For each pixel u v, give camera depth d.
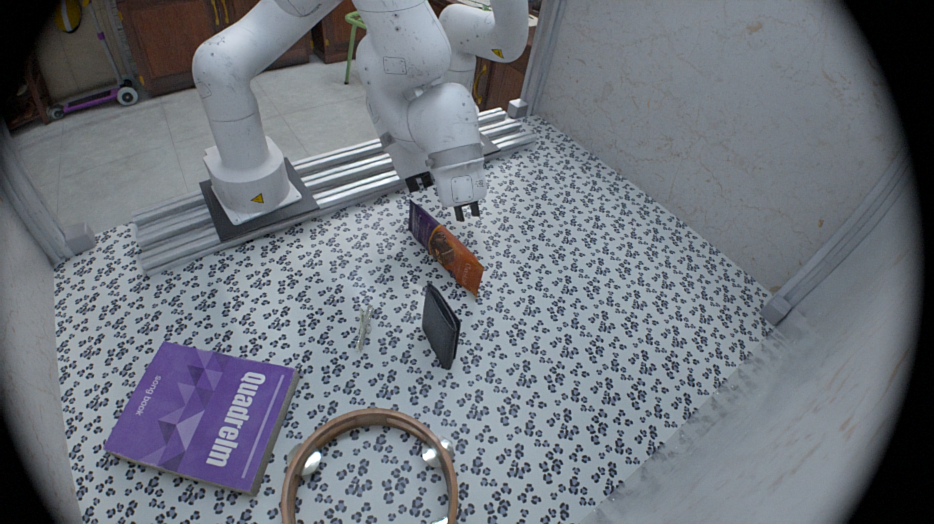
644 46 0.800
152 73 2.230
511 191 0.888
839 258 0.605
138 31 2.036
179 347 0.541
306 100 2.450
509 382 0.592
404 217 0.799
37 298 0.532
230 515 0.440
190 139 2.090
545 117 1.107
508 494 0.491
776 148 0.666
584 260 0.771
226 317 0.613
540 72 1.025
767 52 0.617
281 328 0.611
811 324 0.386
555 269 0.748
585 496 0.497
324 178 0.805
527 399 0.577
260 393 0.514
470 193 0.564
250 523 0.438
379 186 0.811
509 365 0.610
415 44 0.461
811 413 0.176
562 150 1.019
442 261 0.703
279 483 0.471
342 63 2.839
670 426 0.568
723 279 0.778
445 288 0.693
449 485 0.469
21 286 0.492
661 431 0.562
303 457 0.466
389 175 0.833
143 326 0.584
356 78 2.700
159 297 0.621
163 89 2.364
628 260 0.784
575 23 0.913
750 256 0.778
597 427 0.559
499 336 0.641
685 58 0.741
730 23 0.647
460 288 0.697
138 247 0.682
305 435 0.513
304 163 0.837
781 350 0.415
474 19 0.703
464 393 0.574
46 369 0.484
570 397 0.585
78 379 0.515
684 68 0.750
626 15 0.803
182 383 0.508
